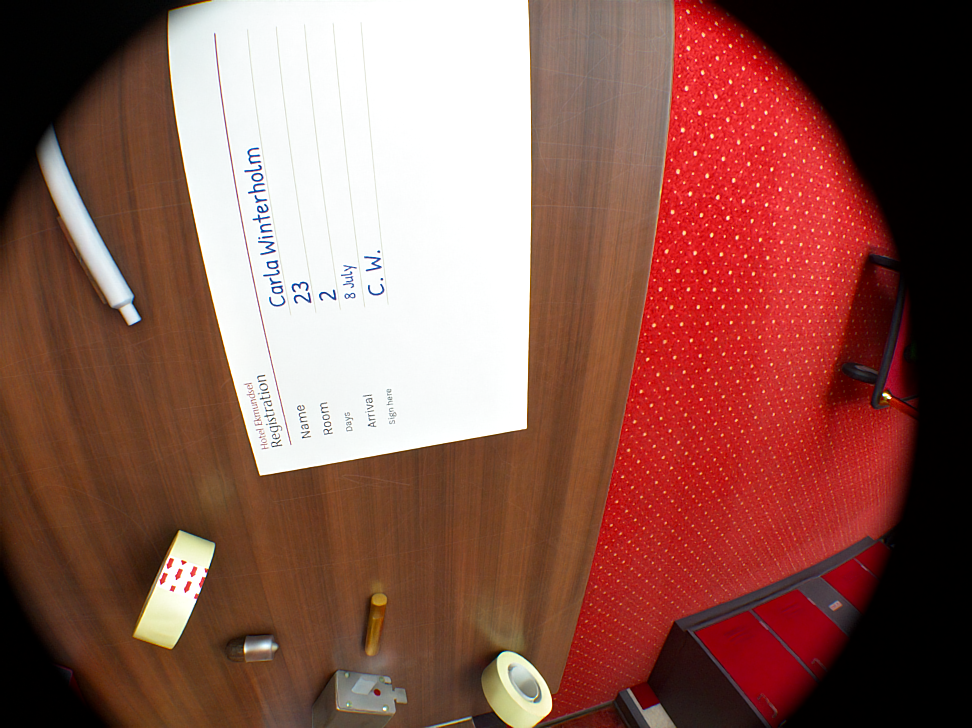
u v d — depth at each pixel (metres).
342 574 0.248
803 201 1.117
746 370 1.311
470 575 0.275
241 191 0.160
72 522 0.194
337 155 0.164
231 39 0.137
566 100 0.176
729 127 0.973
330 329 0.191
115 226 0.152
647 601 1.687
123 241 0.155
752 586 1.919
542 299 0.211
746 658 1.565
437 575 0.267
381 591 0.261
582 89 0.175
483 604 0.290
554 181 0.189
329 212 0.172
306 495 0.221
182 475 0.200
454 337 0.207
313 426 0.206
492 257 0.196
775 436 1.490
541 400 0.234
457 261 0.193
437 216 0.183
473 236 0.190
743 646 1.622
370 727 0.273
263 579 0.236
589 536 0.289
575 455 0.256
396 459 0.226
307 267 0.178
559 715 1.921
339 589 0.252
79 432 0.179
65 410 0.173
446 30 0.154
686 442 1.363
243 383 0.190
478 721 0.348
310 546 0.235
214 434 0.196
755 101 0.959
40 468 0.179
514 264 0.200
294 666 0.271
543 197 0.191
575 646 1.683
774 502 1.667
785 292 1.230
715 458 1.437
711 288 1.150
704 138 0.970
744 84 0.934
